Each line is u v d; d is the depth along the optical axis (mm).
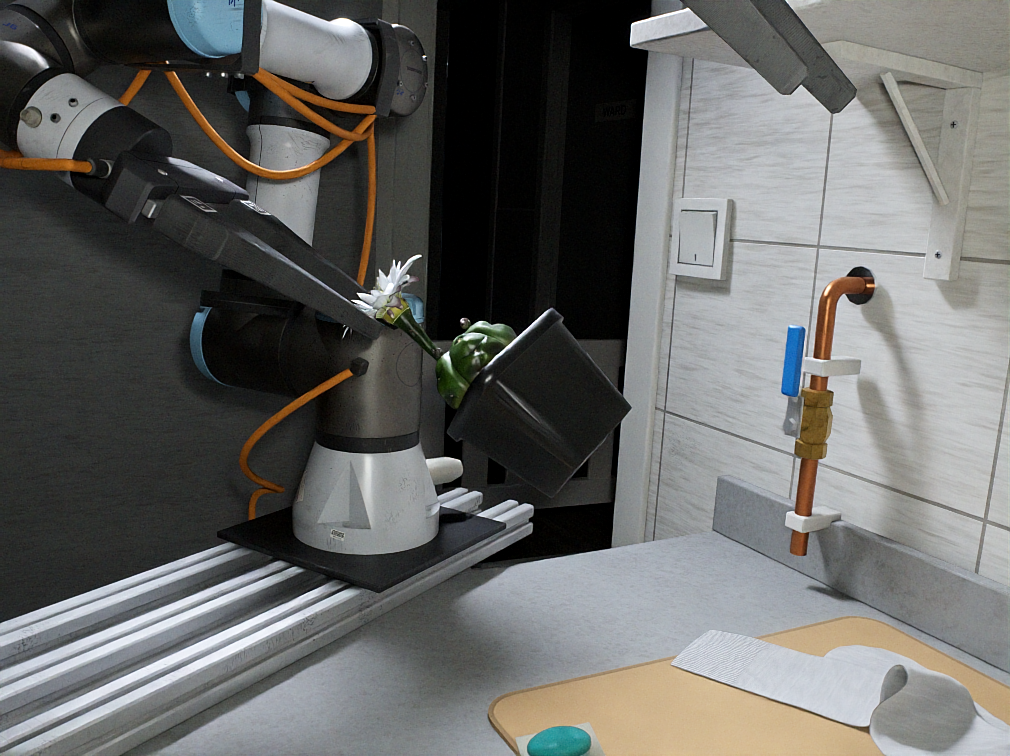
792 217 833
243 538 735
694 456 975
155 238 1615
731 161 901
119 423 1648
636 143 3297
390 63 702
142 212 491
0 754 438
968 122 656
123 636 577
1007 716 572
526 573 786
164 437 1691
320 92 712
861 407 774
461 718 553
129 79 1543
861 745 535
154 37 547
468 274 4730
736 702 580
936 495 711
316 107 759
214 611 619
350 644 641
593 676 606
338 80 685
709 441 952
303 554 709
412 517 730
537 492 1959
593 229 3573
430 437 1841
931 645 679
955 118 665
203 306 792
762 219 867
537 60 3735
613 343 1959
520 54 3857
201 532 1758
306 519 726
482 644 651
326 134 787
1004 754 520
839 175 781
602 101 3473
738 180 893
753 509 866
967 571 676
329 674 597
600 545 3343
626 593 754
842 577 772
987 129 655
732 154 899
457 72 4732
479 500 906
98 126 530
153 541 1718
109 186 501
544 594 744
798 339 724
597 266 3562
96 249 1573
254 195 770
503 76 3999
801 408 739
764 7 310
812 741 538
